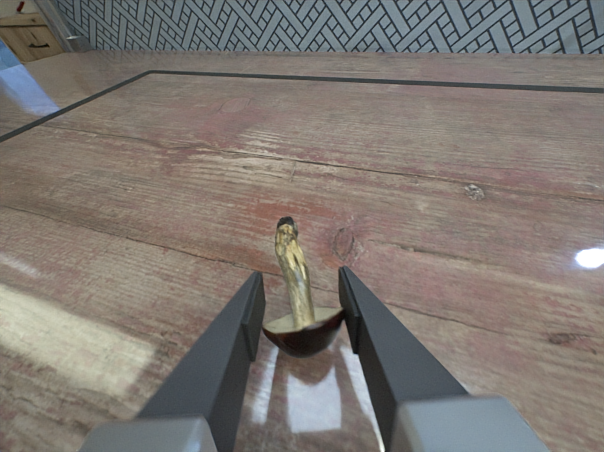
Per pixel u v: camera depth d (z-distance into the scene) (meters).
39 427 0.114
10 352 0.138
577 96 0.329
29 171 0.272
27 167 0.278
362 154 0.259
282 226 0.116
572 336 0.128
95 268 0.175
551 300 0.142
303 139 0.289
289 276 0.099
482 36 0.477
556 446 0.100
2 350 0.139
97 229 0.202
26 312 0.154
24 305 0.158
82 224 0.208
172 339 0.138
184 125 0.333
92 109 0.394
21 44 1.425
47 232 0.203
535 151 0.246
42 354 0.136
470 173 0.227
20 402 0.121
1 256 0.188
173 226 0.200
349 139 0.283
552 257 0.161
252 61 0.546
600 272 0.152
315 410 0.112
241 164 0.259
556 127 0.276
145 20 0.636
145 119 0.355
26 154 0.300
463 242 0.173
